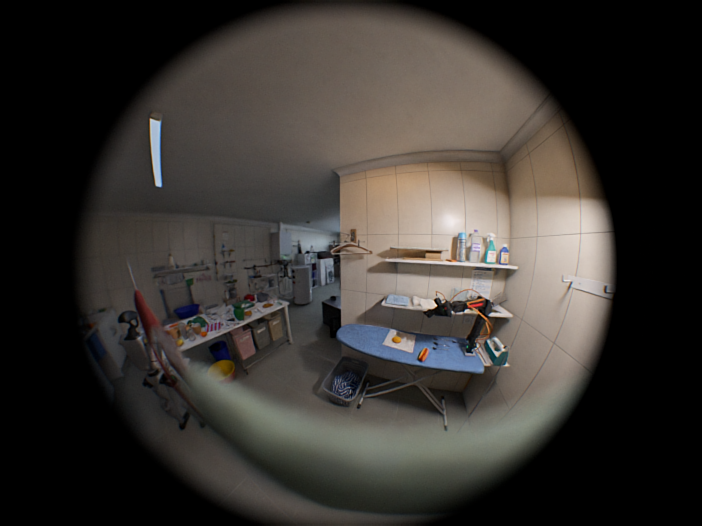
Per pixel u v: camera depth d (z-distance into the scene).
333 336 2.283
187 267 1.849
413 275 1.139
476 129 0.469
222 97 0.304
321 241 6.545
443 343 0.867
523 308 0.515
